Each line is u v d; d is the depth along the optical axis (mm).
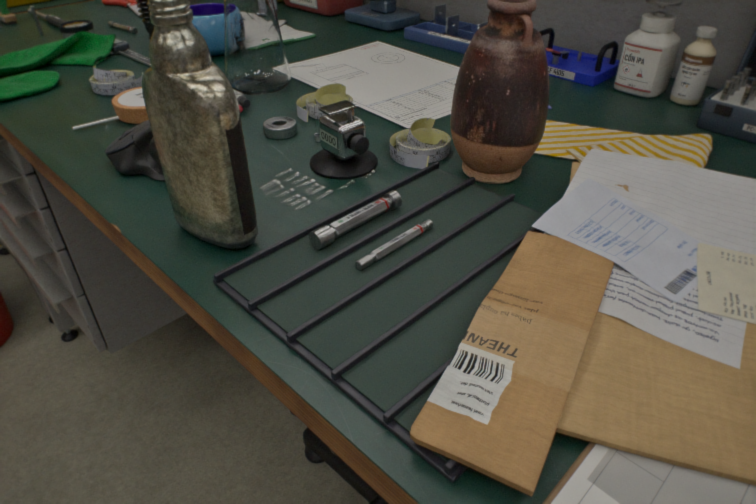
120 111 668
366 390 334
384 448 309
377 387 336
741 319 370
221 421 1285
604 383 328
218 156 403
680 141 603
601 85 769
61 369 1417
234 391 1355
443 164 582
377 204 481
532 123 499
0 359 1446
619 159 504
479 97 490
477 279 418
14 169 889
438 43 916
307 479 1164
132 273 1060
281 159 595
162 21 365
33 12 988
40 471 1183
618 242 431
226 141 399
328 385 345
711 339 359
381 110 697
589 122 667
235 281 419
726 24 715
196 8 914
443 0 1013
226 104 387
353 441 312
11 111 716
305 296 405
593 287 386
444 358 354
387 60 864
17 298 1644
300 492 1141
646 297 385
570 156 589
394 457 304
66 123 681
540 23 898
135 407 1318
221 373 1402
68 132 659
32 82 781
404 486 290
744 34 705
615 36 822
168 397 1342
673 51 701
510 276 403
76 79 813
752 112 604
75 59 864
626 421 309
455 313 388
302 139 635
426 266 432
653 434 303
